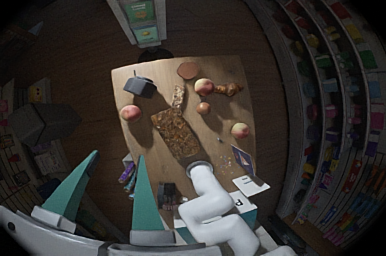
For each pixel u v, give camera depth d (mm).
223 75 556
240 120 599
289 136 1667
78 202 64
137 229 52
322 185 1154
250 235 229
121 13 354
